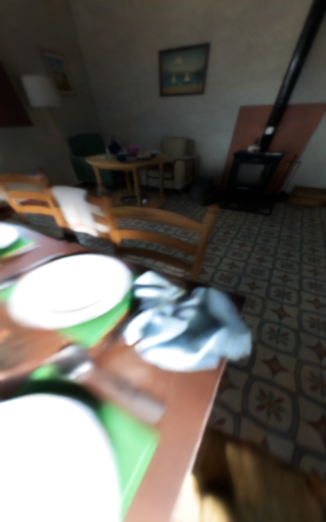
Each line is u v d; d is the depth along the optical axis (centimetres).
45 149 257.4
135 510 18.8
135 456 21.4
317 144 217.1
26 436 22.2
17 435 22.3
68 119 266.1
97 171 204.4
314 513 34.5
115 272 45.0
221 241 180.8
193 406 25.5
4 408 23.7
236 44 185.7
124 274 43.9
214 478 38.0
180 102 241.2
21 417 23.2
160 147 297.3
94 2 204.6
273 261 154.6
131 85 249.4
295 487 36.9
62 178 295.9
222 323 32.9
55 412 23.4
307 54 161.0
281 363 90.8
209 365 28.4
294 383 83.9
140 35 209.3
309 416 74.7
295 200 240.9
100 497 18.1
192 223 55.8
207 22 182.8
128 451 21.7
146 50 216.8
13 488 19.4
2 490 19.3
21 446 21.9
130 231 71.0
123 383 27.8
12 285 44.7
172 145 265.4
